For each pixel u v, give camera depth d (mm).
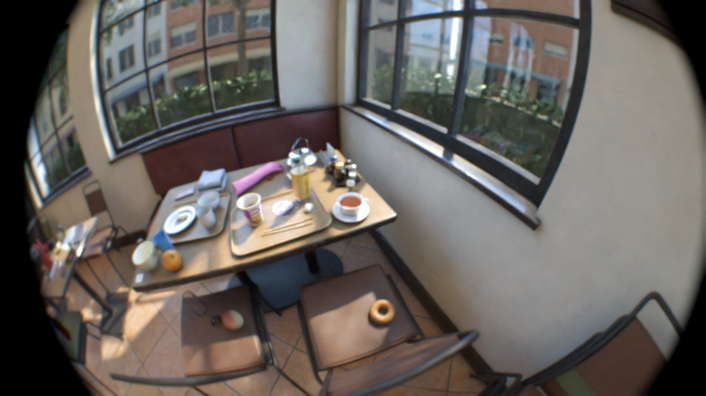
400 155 1059
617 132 209
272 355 543
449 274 897
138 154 950
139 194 1073
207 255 566
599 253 282
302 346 894
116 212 934
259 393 602
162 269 460
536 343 450
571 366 201
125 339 419
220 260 561
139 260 410
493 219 625
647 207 148
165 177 1132
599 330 228
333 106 1633
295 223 742
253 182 929
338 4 1213
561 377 221
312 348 595
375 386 226
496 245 627
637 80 113
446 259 900
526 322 506
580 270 335
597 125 256
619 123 198
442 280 956
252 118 1351
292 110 1493
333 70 1534
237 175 1029
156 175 1075
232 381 610
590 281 299
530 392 249
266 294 1121
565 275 381
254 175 946
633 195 188
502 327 614
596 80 221
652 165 128
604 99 218
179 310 853
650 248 128
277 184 969
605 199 267
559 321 379
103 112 590
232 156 1408
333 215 803
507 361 571
